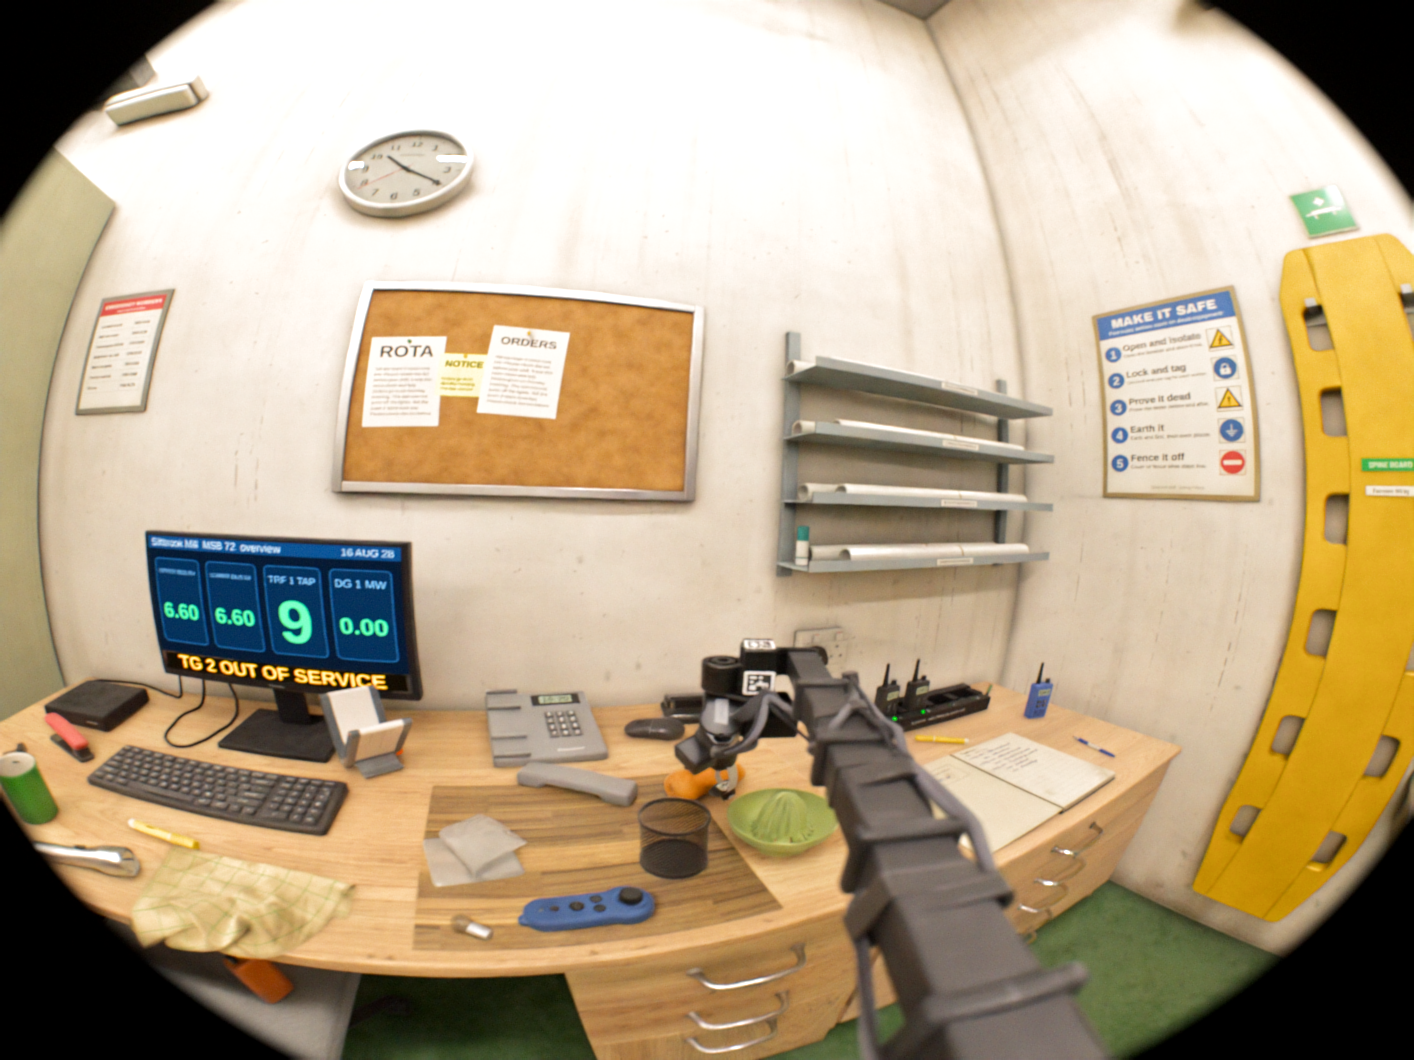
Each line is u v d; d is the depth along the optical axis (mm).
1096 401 1193
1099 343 1155
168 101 444
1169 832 769
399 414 855
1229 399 819
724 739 488
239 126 613
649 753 810
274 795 452
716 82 1048
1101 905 755
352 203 759
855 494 1017
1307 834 406
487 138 865
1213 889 540
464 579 926
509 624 958
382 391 840
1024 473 1444
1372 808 291
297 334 779
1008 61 1105
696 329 1041
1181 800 781
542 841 518
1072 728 996
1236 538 818
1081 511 1251
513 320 920
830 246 1179
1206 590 880
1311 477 614
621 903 391
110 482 626
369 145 736
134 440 648
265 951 193
